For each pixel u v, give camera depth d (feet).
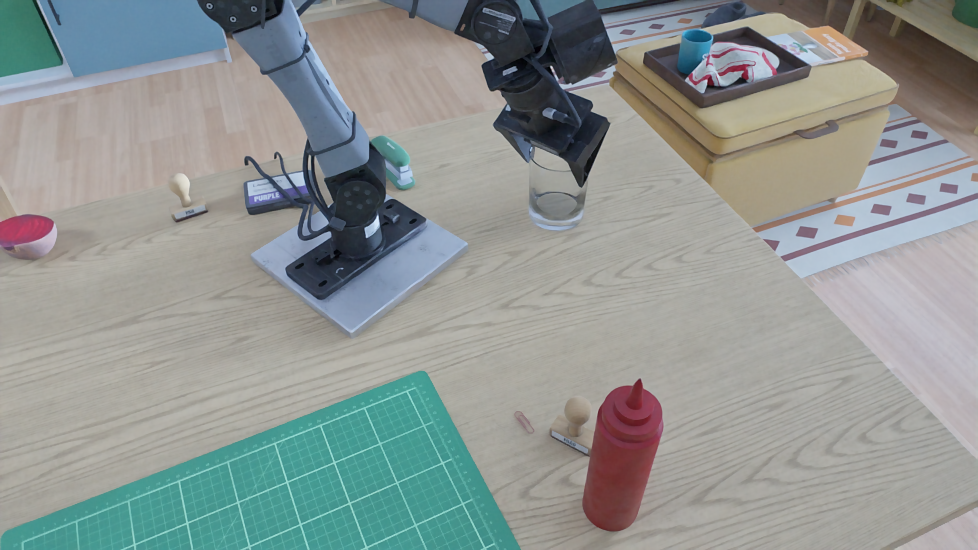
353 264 2.943
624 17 10.075
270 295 2.935
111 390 2.595
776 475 2.324
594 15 2.360
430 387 2.585
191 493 2.290
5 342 2.764
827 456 2.371
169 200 3.392
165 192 3.436
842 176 6.629
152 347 2.741
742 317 2.821
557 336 2.762
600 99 3.998
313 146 2.553
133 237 3.203
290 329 2.801
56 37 8.225
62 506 2.266
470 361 2.679
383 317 2.842
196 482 2.318
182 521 2.221
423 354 2.705
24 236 3.004
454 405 2.538
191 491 2.295
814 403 2.524
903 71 8.980
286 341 2.757
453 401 2.550
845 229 6.786
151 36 8.634
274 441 2.428
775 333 2.760
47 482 2.327
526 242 3.150
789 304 2.868
